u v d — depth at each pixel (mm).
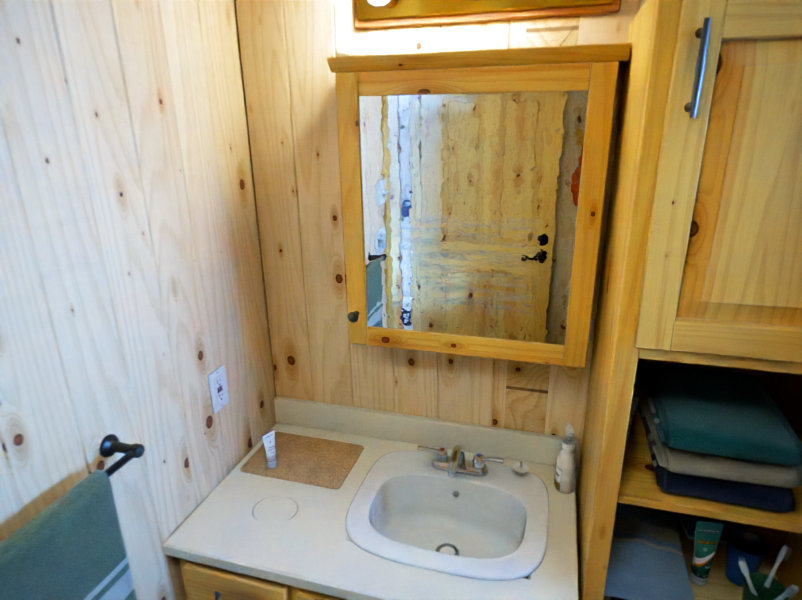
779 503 977
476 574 1148
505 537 1412
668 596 1108
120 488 1124
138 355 1142
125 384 1114
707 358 892
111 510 993
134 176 1092
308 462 1537
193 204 1275
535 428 1513
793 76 723
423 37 1265
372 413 1627
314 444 1621
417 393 1586
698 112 765
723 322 852
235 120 1410
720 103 764
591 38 1170
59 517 887
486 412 1541
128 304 1104
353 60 1183
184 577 1312
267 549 1235
